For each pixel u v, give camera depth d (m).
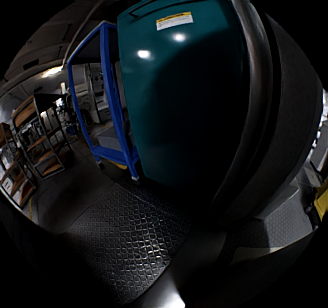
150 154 0.465
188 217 0.450
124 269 0.214
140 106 0.343
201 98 0.226
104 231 0.384
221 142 0.260
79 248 0.248
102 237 0.350
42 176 0.663
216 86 0.187
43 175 0.674
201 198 0.448
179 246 0.324
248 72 0.111
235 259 0.182
